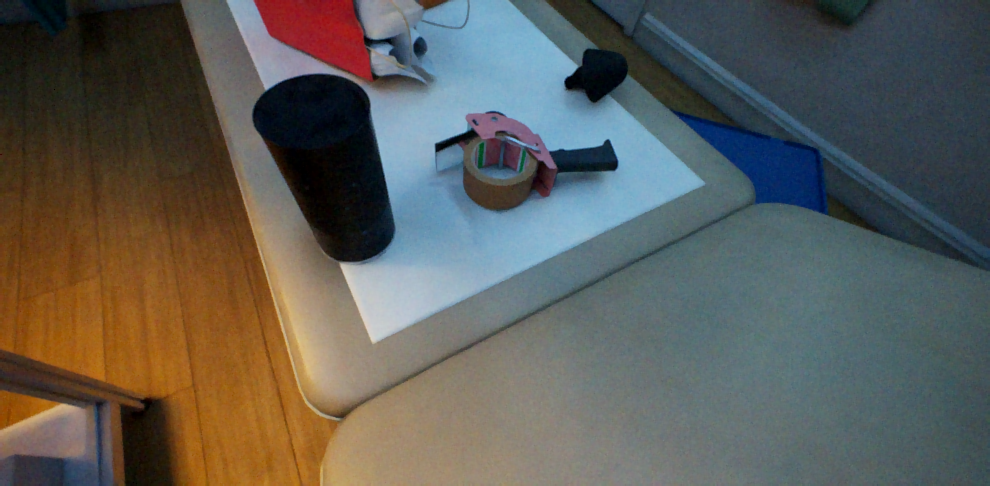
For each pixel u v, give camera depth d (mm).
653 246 547
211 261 1253
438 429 381
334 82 398
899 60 1271
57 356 1083
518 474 339
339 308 473
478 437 369
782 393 364
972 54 1154
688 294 471
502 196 534
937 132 1260
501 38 799
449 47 773
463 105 683
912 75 1260
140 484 940
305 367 438
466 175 541
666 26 1886
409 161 606
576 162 565
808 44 1445
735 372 385
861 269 466
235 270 1240
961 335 389
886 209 1417
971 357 372
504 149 571
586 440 353
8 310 1144
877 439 327
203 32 755
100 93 1630
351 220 432
